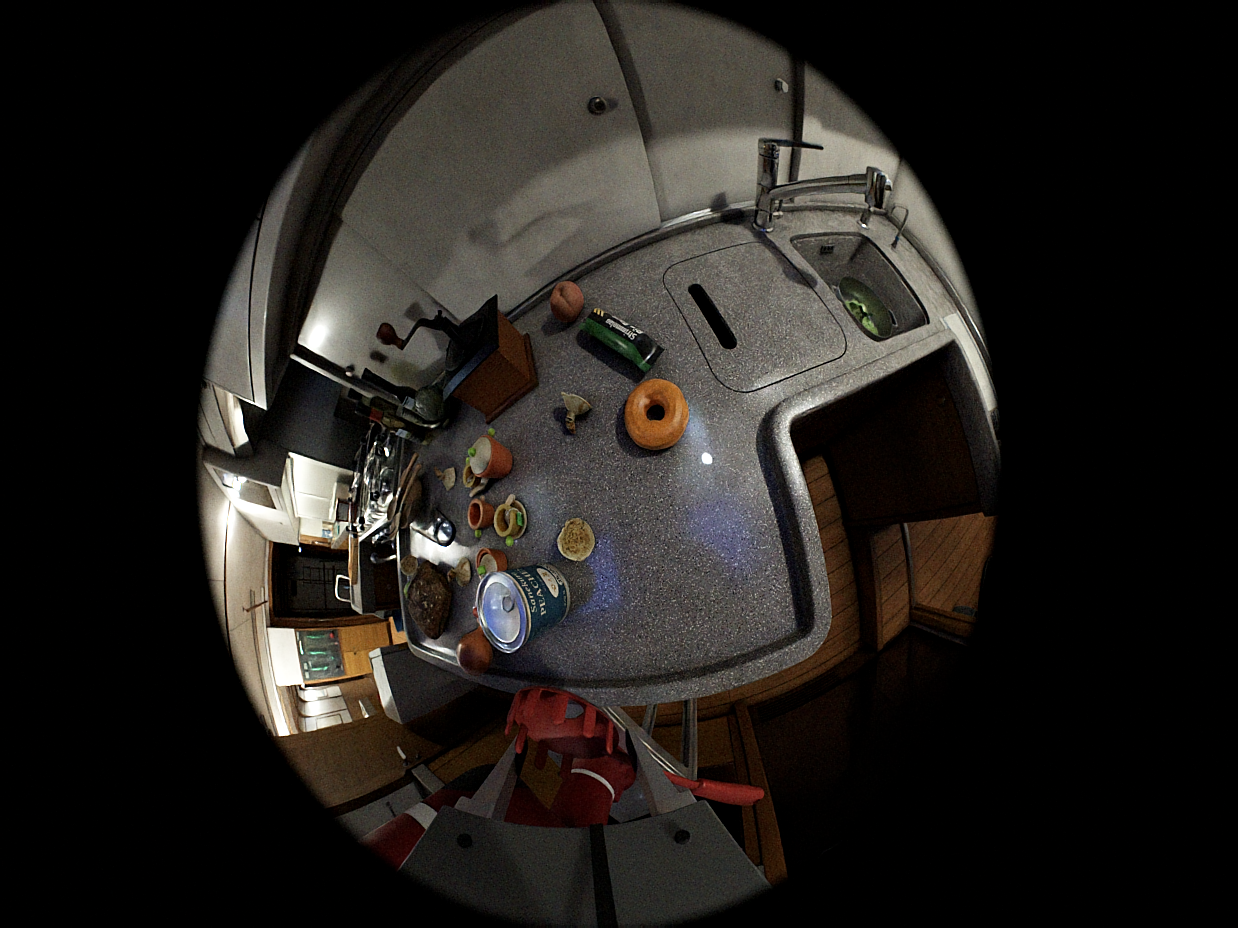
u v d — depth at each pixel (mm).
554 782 553
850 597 639
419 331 490
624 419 347
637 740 101
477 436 510
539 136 198
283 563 1410
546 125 182
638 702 236
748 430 288
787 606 215
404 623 485
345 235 168
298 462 576
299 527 1269
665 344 368
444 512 512
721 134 196
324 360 352
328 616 2052
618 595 312
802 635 182
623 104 160
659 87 128
